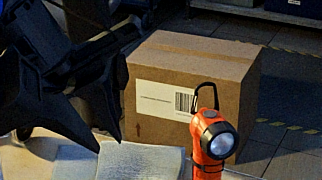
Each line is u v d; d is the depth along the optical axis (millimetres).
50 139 838
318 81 2818
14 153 806
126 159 775
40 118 481
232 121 2126
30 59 436
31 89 403
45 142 831
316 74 2882
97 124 852
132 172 755
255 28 3425
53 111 500
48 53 456
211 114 626
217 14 3627
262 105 2609
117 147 798
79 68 475
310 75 2872
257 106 2444
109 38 470
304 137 2383
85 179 746
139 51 2266
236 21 3524
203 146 609
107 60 478
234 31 3384
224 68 2133
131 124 2313
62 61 457
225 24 3481
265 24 3482
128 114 2296
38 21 450
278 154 2276
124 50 3153
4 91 396
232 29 3411
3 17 438
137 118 2287
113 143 807
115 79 814
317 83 2800
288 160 2239
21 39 442
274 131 2425
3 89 394
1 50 448
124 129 2444
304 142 2350
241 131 2212
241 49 2284
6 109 387
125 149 795
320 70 2925
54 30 462
